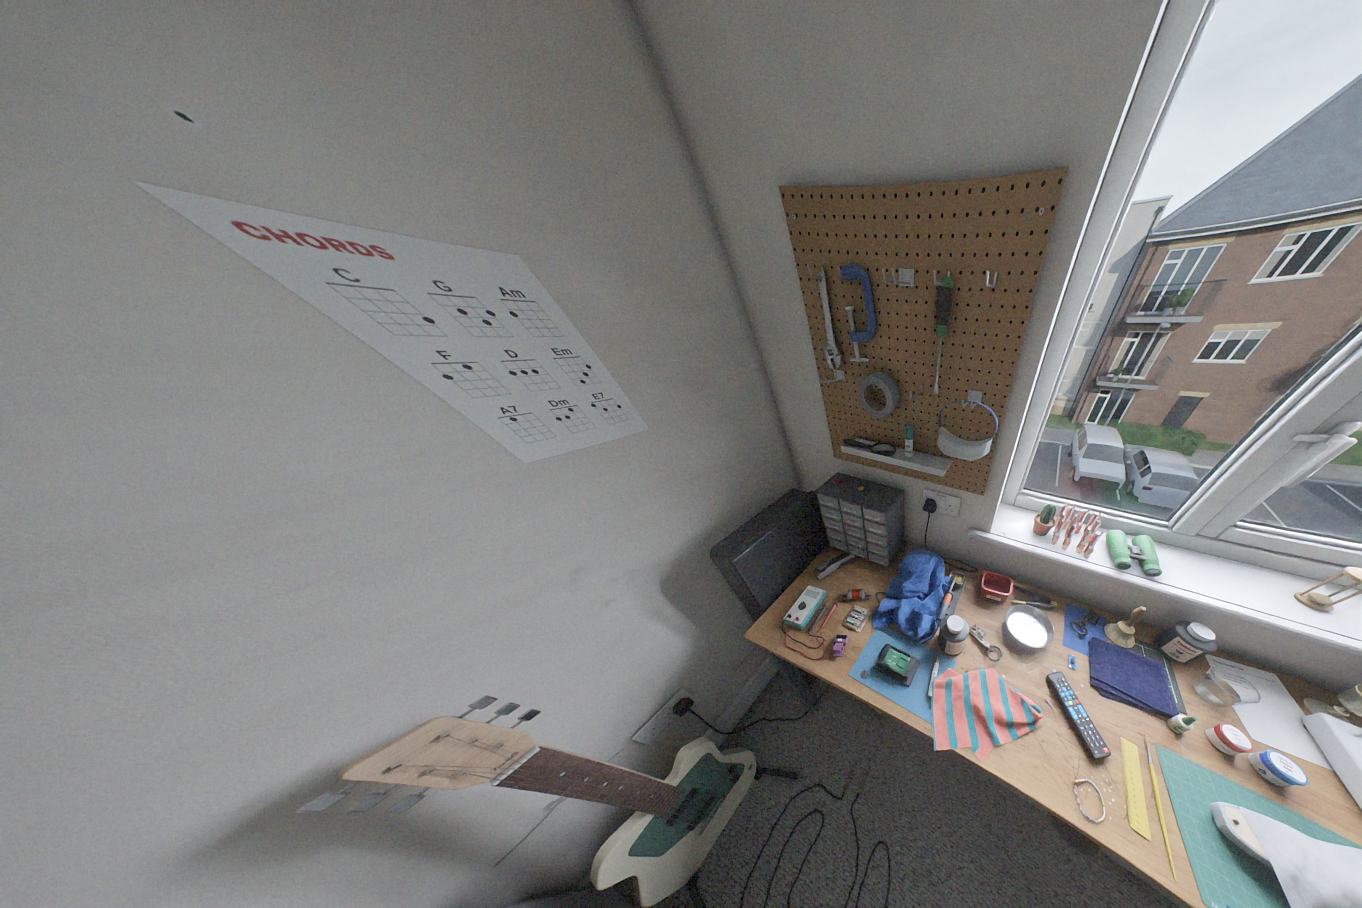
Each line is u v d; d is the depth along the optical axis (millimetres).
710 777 1013
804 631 940
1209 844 649
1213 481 878
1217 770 733
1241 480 841
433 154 512
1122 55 458
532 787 688
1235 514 907
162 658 484
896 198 596
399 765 574
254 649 513
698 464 892
